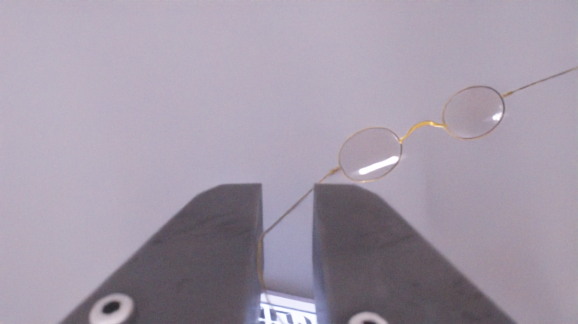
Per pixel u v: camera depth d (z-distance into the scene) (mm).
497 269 293
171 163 249
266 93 255
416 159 275
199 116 249
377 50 264
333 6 257
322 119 262
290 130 259
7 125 232
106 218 245
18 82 231
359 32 261
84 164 240
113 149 242
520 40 280
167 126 246
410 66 269
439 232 283
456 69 274
